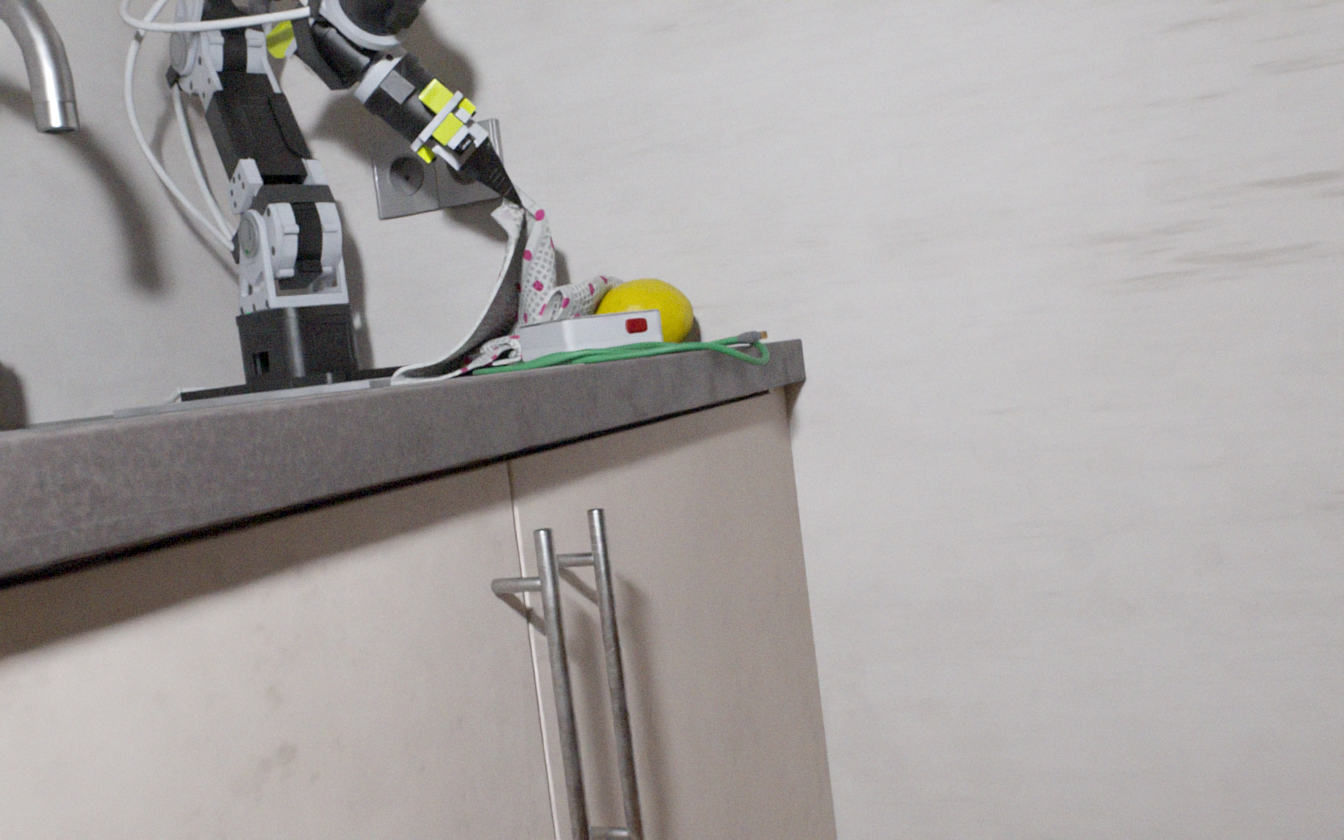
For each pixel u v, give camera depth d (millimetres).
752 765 984
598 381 741
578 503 741
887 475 1153
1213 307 1038
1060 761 1119
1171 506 1065
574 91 1232
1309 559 1029
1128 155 1052
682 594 881
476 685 617
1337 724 1033
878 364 1146
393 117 1040
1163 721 1084
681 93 1192
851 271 1147
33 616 384
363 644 536
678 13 1185
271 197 1122
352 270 1347
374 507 553
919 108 1111
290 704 489
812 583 1189
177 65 1217
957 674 1146
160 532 411
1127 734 1096
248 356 1161
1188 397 1052
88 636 403
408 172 1318
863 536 1167
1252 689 1055
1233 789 1068
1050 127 1072
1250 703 1056
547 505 705
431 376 1140
